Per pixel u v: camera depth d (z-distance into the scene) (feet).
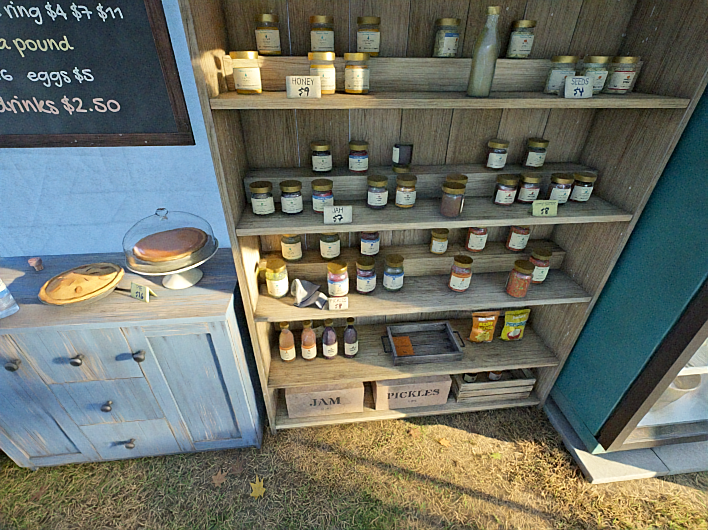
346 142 3.796
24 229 4.148
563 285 4.303
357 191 3.724
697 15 2.842
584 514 4.085
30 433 3.980
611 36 3.506
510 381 4.995
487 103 2.758
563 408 4.991
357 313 3.837
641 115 3.373
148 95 3.406
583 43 3.513
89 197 4.024
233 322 3.637
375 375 4.494
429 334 5.121
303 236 4.377
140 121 3.524
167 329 3.327
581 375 4.605
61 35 3.080
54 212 4.075
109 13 3.033
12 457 4.144
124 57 3.217
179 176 4.005
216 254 4.235
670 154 3.168
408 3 3.172
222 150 2.823
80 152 3.750
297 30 3.192
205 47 2.505
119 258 4.128
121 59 3.223
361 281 3.983
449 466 4.554
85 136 3.530
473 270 4.498
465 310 5.406
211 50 2.648
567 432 4.860
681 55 2.980
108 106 3.420
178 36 3.288
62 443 4.143
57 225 4.165
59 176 3.861
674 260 3.313
